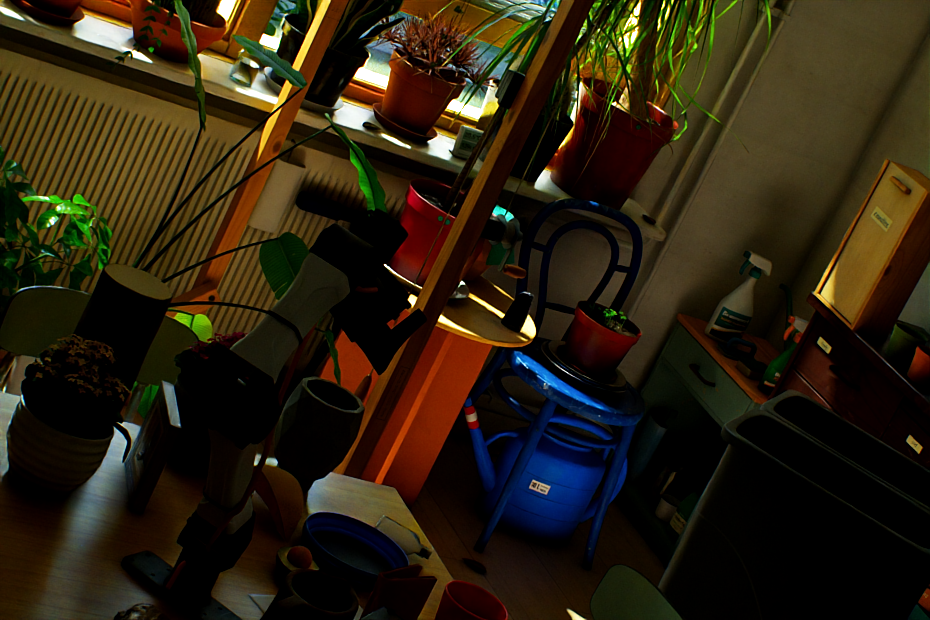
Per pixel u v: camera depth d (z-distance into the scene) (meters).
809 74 6.541
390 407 4.892
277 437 3.853
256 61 5.951
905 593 4.747
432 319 4.831
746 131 6.550
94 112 5.652
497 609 3.597
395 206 6.085
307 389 3.821
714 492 4.845
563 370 5.992
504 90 4.709
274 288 5.090
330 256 3.172
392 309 3.304
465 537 6.023
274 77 5.827
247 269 6.007
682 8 5.955
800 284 6.836
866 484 4.960
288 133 5.965
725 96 6.410
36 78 5.558
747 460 4.805
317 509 3.847
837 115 6.641
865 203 6.013
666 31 6.364
